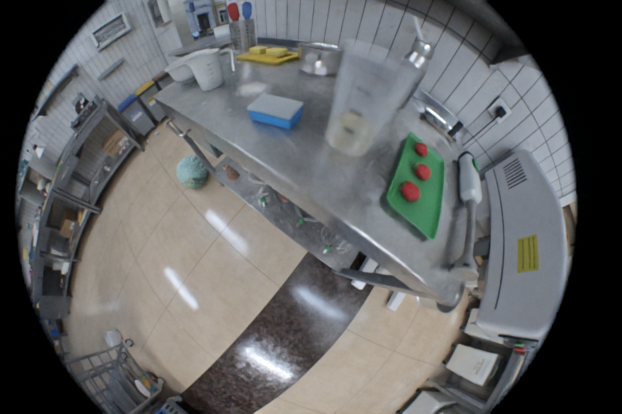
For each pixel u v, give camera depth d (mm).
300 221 860
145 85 948
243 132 254
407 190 199
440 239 199
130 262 882
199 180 1019
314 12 297
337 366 737
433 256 189
